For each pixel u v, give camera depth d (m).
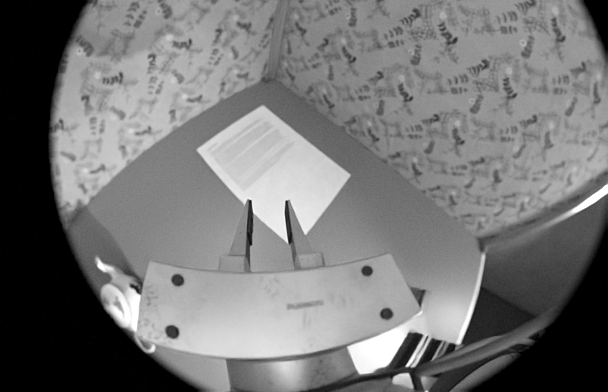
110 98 0.211
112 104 0.223
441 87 0.415
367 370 0.226
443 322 0.348
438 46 0.361
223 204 0.415
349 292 0.065
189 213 0.363
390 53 0.444
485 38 0.281
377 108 0.572
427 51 0.385
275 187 0.497
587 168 0.184
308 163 0.579
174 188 0.379
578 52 0.123
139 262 0.220
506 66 0.281
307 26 0.528
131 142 0.325
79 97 0.122
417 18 0.349
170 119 0.435
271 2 0.472
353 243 0.469
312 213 0.487
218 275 0.057
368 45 0.465
